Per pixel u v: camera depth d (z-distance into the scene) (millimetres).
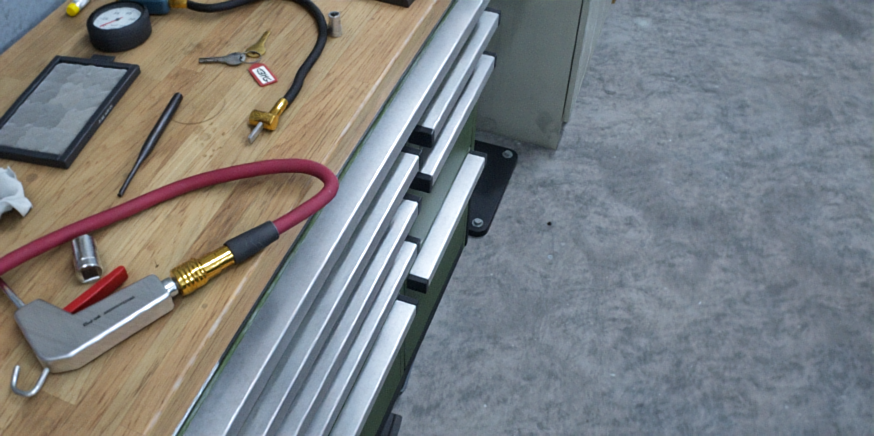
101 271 661
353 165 890
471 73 1198
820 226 2045
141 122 815
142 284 637
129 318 614
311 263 791
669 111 2365
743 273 1927
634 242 1991
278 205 734
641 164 2195
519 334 1792
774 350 1767
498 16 1277
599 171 2171
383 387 1357
